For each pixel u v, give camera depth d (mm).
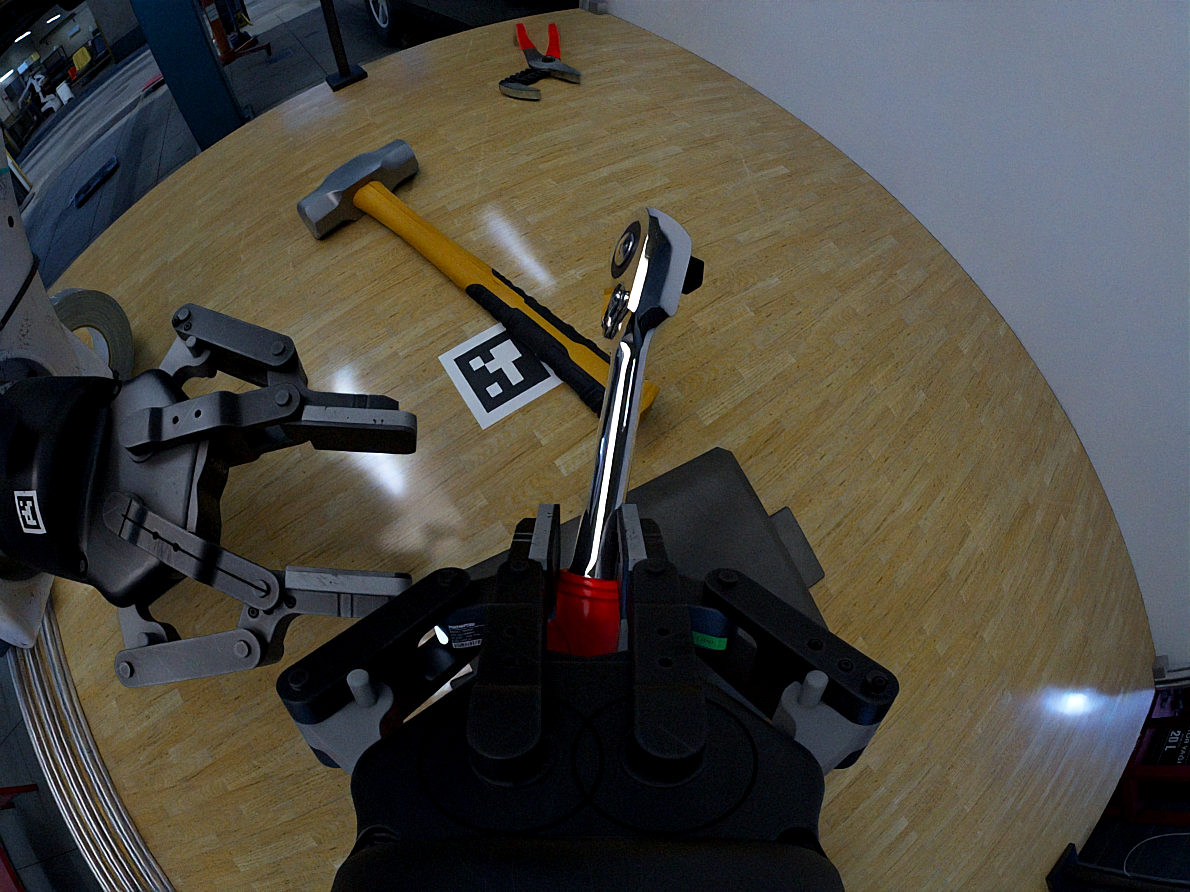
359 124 468
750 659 113
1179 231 142
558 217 411
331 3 379
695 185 443
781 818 53
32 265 116
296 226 399
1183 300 170
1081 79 158
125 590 88
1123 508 333
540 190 424
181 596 268
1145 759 445
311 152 447
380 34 1936
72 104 2983
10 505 60
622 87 515
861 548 322
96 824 146
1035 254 343
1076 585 316
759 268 407
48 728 168
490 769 61
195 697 242
